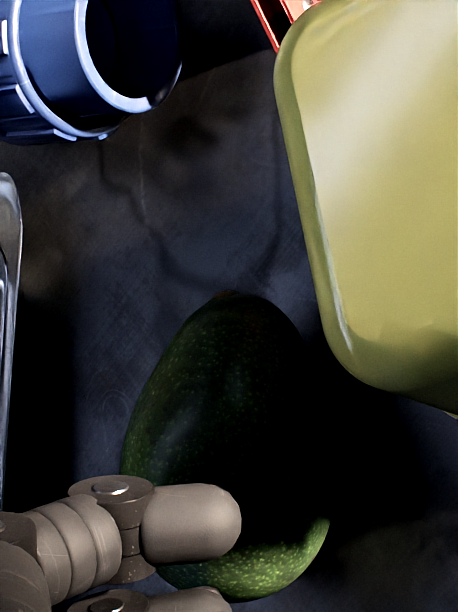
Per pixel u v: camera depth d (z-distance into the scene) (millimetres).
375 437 370
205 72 443
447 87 232
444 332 225
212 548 255
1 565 210
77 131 429
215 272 423
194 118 443
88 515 243
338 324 241
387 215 237
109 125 442
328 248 245
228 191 426
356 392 377
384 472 366
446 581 346
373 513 366
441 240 228
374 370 236
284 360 349
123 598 259
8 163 509
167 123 451
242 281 415
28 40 406
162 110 454
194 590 260
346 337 239
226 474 327
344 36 251
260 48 428
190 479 329
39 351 476
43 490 462
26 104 411
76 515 242
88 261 466
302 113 255
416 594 351
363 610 362
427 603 348
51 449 462
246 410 334
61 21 395
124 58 451
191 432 332
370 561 363
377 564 362
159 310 438
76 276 469
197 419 334
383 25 245
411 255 232
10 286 458
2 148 514
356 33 249
